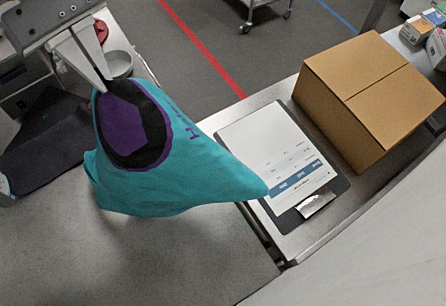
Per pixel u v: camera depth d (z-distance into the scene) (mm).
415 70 714
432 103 662
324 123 756
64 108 799
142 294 586
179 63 2081
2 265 591
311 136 775
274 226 665
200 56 2117
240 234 655
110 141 402
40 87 745
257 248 641
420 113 645
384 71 704
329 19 2387
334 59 713
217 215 674
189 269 616
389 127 622
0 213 651
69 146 736
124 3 2431
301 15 2391
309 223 669
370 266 191
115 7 2404
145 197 494
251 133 774
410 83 690
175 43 2179
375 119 631
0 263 593
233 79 2020
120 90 340
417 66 930
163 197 486
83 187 695
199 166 422
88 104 812
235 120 796
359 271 200
